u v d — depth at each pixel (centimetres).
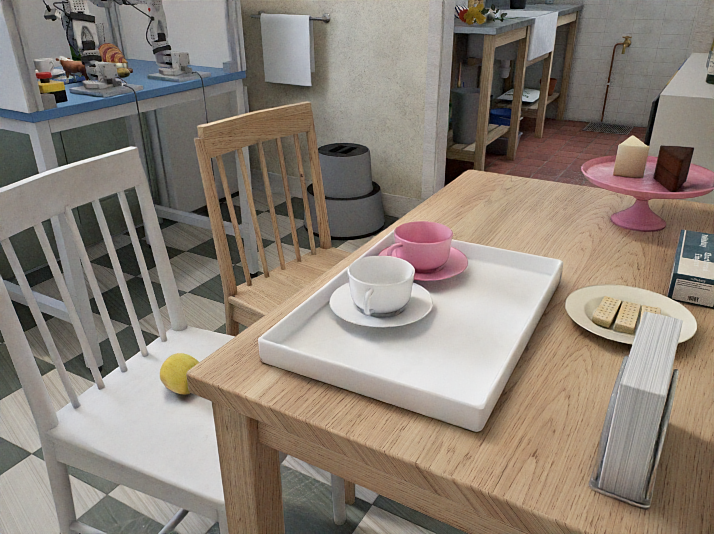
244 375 78.0
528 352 82.2
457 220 124.8
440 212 128.9
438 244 96.1
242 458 82.8
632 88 498.8
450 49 293.6
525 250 111.4
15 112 170.0
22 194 106.8
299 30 310.3
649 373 56.4
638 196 110.6
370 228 306.7
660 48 479.0
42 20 232.8
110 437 111.5
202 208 346.1
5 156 248.7
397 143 316.1
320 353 81.2
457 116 375.0
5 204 103.8
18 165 254.0
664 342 60.9
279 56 322.2
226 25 225.3
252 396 74.2
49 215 113.0
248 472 83.3
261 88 346.0
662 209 129.2
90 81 192.9
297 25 309.8
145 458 106.6
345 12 303.2
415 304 89.4
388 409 71.8
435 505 70.5
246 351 82.8
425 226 104.1
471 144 380.4
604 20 490.6
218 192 344.6
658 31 475.5
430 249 96.2
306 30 308.4
